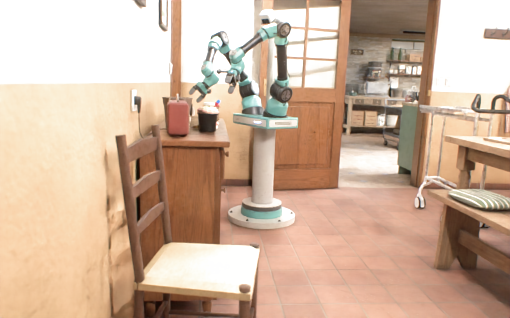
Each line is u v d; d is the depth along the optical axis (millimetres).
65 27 950
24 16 744
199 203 1895
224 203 3905
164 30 2834
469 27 4505
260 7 4289
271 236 3103
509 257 2196
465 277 2538
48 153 864
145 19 2047
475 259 2660
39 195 823
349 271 2563
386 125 10292
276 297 2219
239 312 1342
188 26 4262
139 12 1880
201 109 2145
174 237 1913
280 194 4296
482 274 2588
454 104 4640
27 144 765
